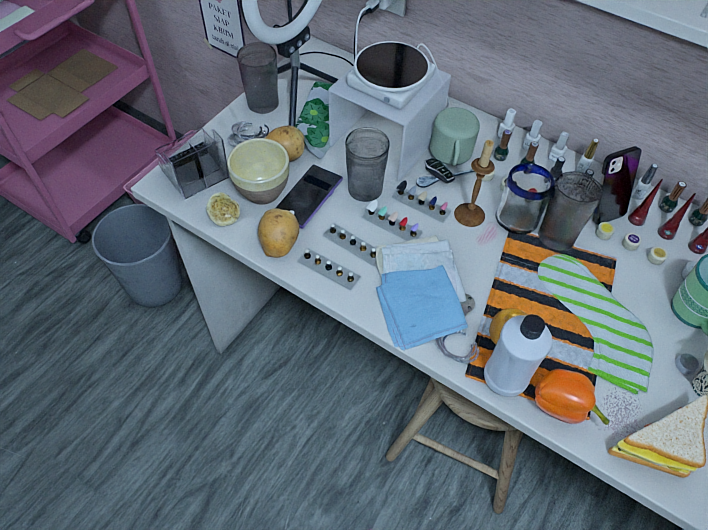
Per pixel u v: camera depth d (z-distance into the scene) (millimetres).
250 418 1715
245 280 1724
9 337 1843
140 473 1624
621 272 1098
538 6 1097
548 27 1114
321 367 1806
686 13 800
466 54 1258
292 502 1589
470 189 1204
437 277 1061
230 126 1291
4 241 2043
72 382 1765
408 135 1286
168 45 1858
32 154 1686
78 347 1828
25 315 1886
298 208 1154
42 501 1579
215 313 1665
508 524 1569
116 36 1994
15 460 1637
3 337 1842
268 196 1126
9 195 2001
